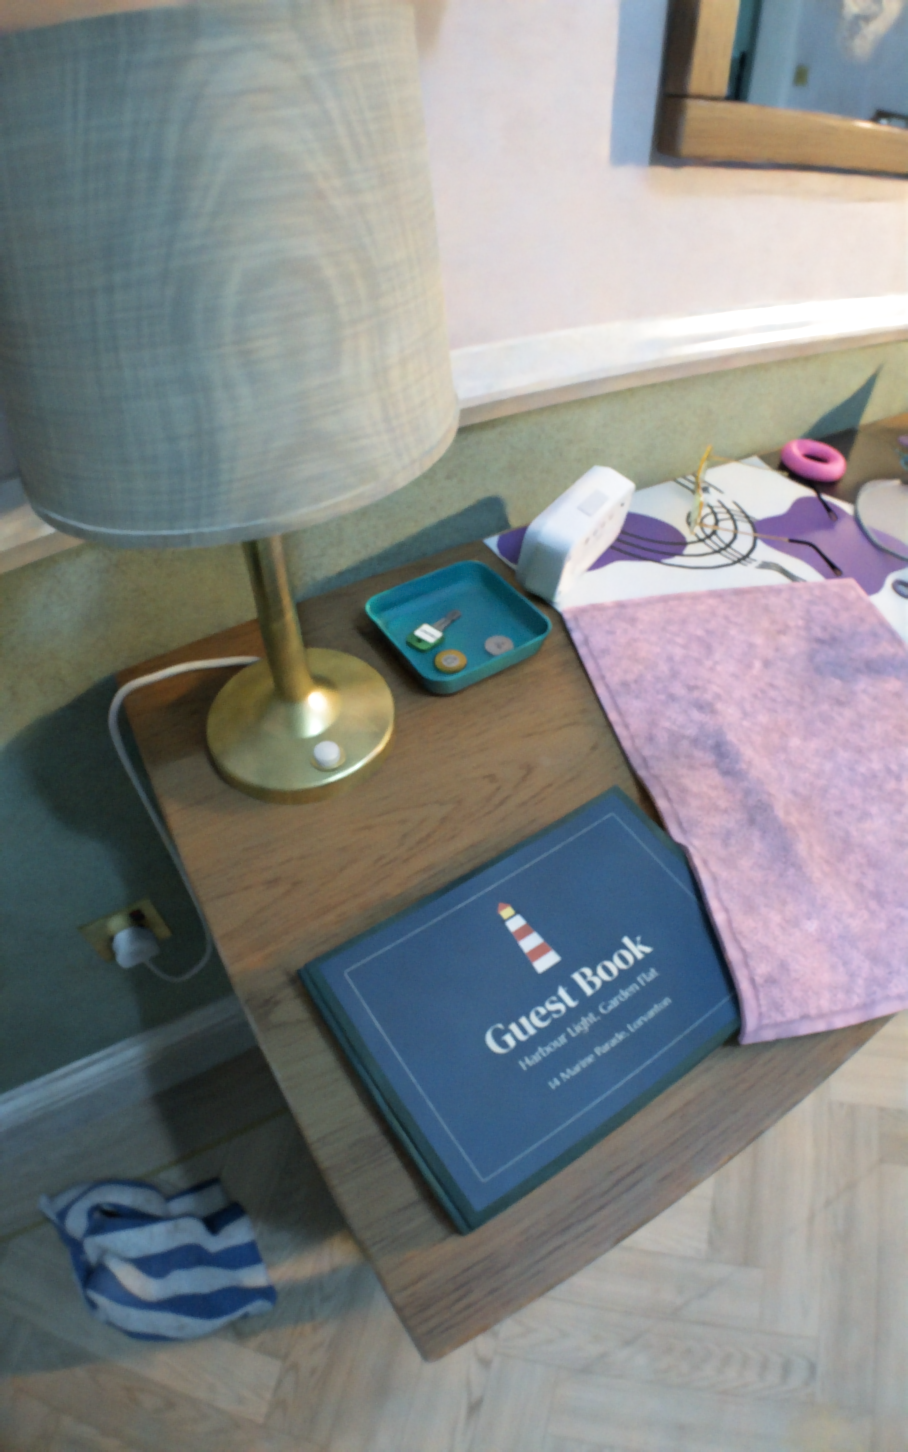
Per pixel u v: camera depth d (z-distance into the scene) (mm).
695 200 521
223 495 253
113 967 793
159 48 155
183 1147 981
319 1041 357
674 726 497
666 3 392
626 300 561
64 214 183
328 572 597
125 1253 784
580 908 390
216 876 422
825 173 561
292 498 263
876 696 517
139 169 176
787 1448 695
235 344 219
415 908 390
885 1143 969
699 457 746
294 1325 820
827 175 564
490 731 501
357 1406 751
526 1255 287
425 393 284
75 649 512
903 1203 904
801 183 557
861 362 782
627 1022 346
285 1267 873
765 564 633
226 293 208
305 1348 799
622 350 575
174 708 514
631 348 579
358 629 571
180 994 910
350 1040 340
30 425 245
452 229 448
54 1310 802
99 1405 724
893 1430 694
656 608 581
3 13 246
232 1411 737
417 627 560
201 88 166
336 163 199
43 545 436
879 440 827
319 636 565
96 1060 898
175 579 523
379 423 267
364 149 204
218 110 172
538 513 679
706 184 515
